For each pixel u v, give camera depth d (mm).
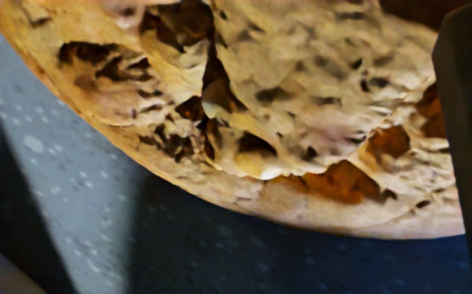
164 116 122
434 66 61
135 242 162
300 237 140
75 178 156
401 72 94
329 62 98
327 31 96
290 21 97
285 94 103
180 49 110
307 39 97
